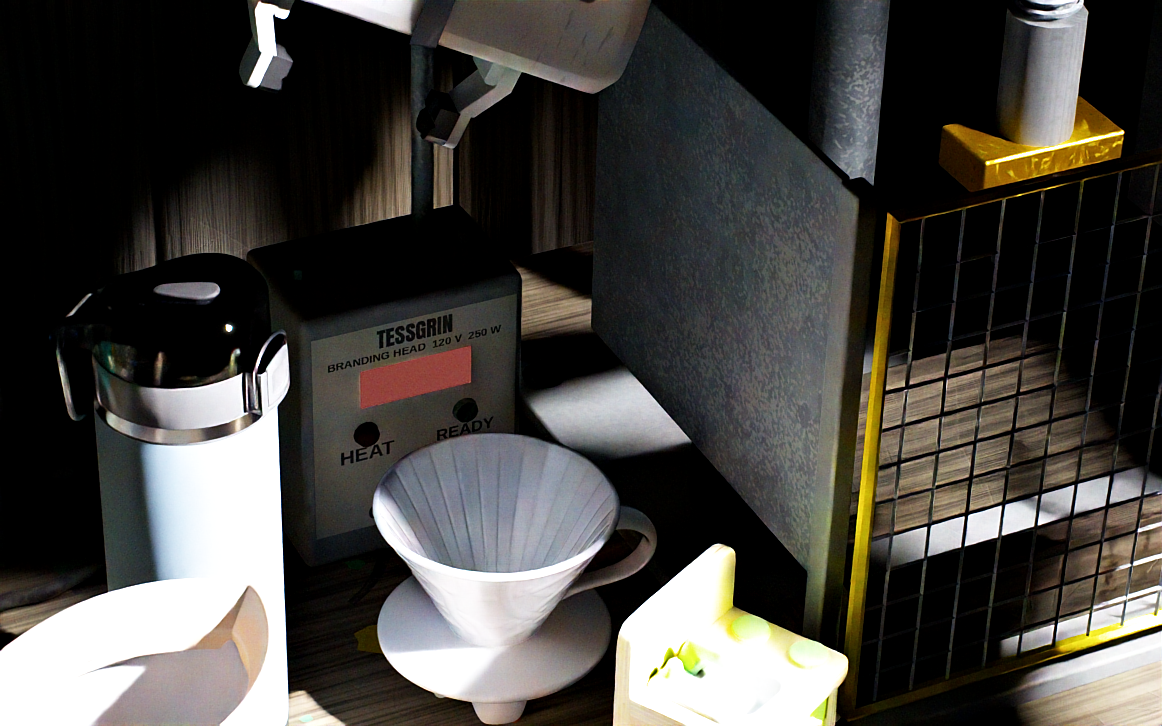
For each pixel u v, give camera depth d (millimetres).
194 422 1308
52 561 1573
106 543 1372
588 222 1873
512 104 1802
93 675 1306
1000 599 1503
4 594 1535
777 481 1420
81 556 1576
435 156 1797
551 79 1291
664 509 1604
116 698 1319
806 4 1860
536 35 1276
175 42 1679
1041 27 1418
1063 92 1438
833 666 1370
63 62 1655
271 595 1386
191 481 1324
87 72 1665
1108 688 1510
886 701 1444
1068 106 1446
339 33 1723
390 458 1555
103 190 1708
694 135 1418
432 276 1528
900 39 1907
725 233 1411
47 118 1669
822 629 1412
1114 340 1665
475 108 1297
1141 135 1679
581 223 1871
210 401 1306
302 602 1550
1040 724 1486
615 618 1546
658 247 1482
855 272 1305
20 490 1623
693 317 1464
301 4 1702
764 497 1437
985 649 1459
